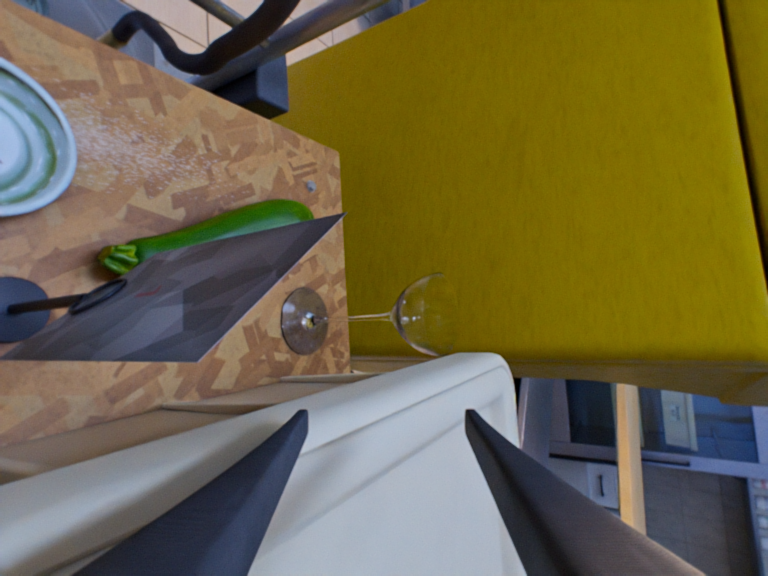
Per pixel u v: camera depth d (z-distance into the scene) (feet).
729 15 2.060
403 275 2.561
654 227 1.940
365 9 1.359
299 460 0.495
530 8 2.680
